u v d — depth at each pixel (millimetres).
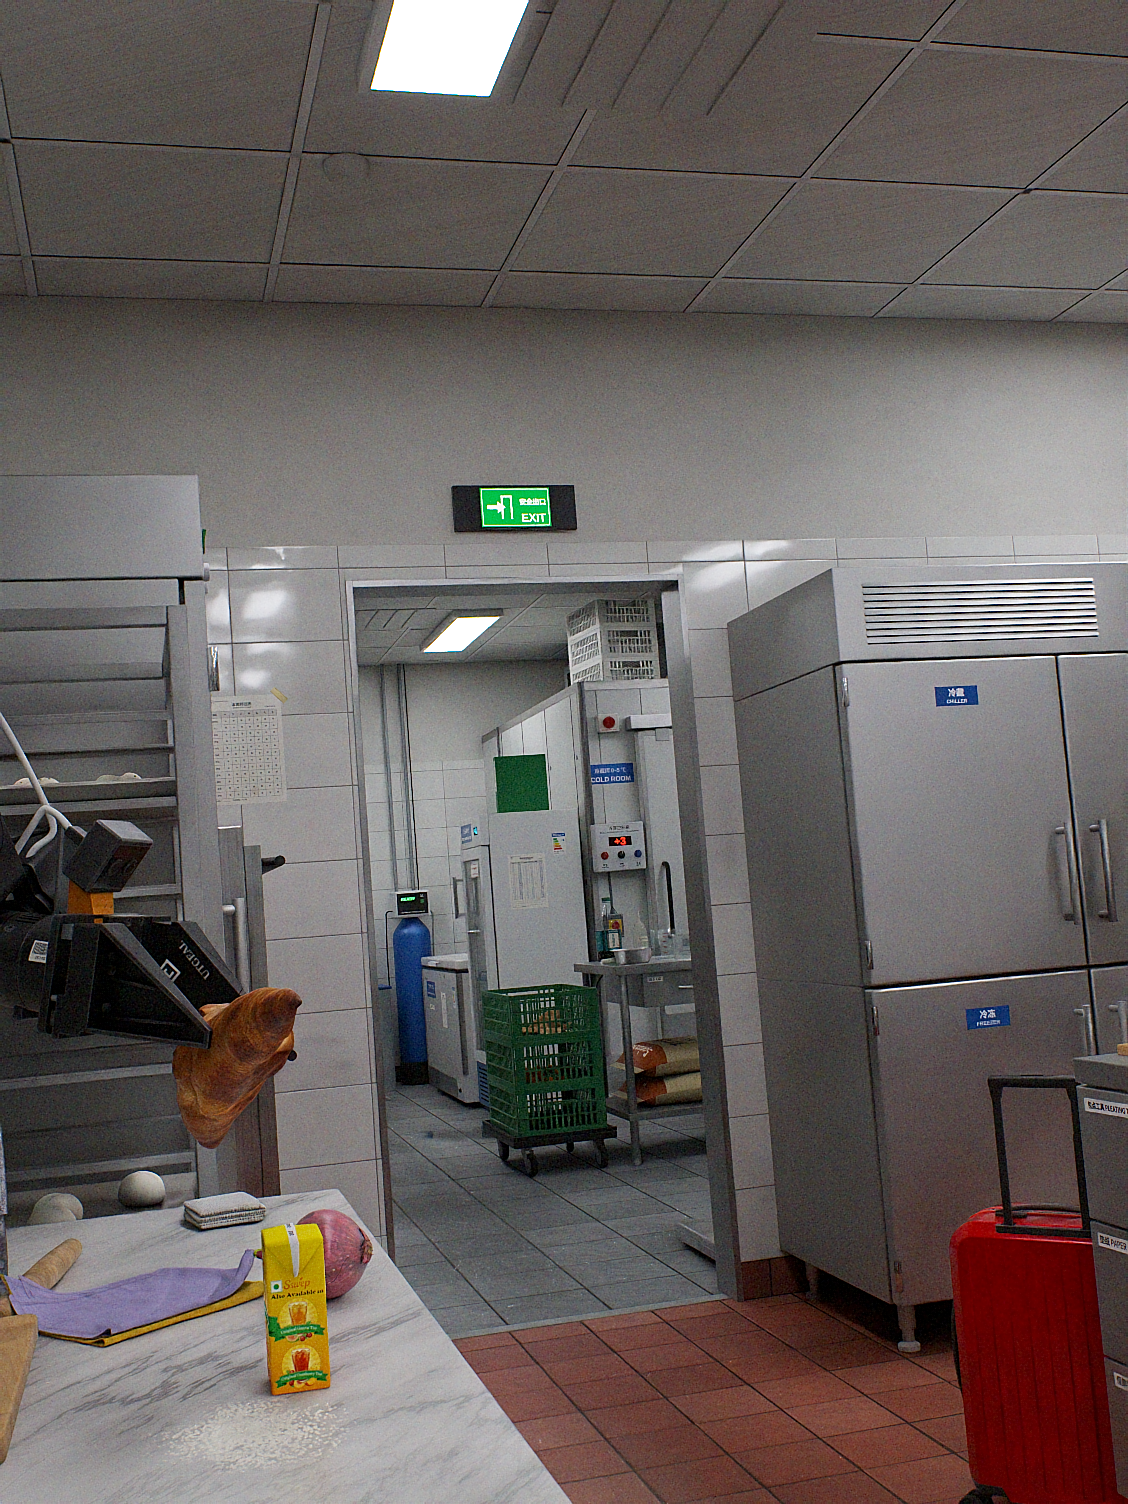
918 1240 3838
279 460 4405
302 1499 894
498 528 4525
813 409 4846
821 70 3402
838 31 3249
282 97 3345
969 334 5015
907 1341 3913
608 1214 5858
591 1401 3704
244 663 4322
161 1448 1000
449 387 4555
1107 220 4321
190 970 1037
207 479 4348
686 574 4682
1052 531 5017
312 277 4300
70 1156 2394
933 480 4927
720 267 4443
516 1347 4200
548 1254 5270
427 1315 1276
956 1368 2931
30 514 2478
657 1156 7057
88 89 3255
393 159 3653
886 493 4880
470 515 4507
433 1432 991
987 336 5031
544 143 3635
